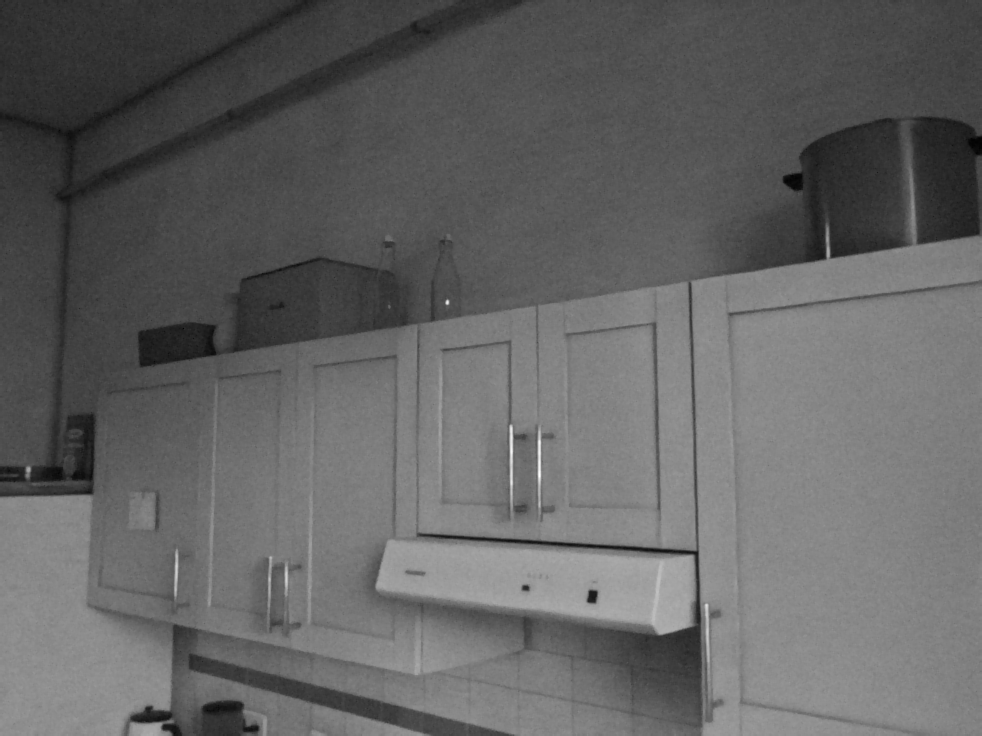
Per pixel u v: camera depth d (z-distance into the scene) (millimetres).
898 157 1280
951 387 1155
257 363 2180
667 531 1401
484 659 2071
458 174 2270
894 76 1571
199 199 3105
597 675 1864
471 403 1710
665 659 1764
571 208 2021
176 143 3158
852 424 1234
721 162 1781
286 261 2733
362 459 1906
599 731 1850
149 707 2648
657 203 1872
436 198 2316
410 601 1625
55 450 3701
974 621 1115
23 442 3608
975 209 1305
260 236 2837
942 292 1171
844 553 1227
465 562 1545
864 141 1303
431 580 1579
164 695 2841
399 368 1841
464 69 2287
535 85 2123
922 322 1185
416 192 2369
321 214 2636
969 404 1139
